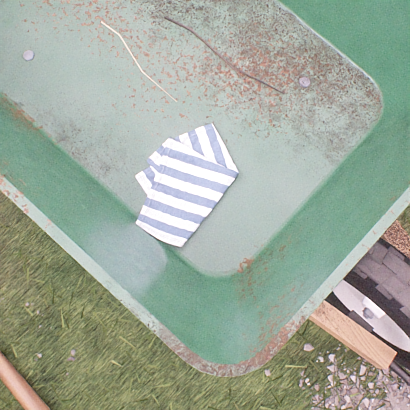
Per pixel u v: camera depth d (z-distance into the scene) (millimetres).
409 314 1514
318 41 1577
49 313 1886
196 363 1201
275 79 1560
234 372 1200
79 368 1859
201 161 1507
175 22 1583
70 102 1552
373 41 1515
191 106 1549
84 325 1880
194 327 1280
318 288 1226
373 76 1555
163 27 1583
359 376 1853
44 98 1554
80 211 1356
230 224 1499
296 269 1330
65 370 1857
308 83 1554
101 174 1521
